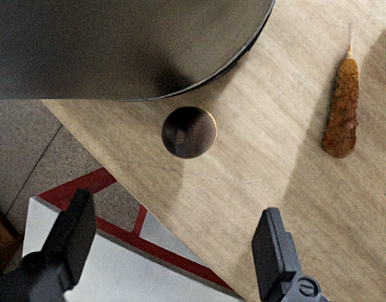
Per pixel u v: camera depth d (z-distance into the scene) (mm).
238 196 283
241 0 109
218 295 377
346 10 233
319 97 251
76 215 122
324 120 253
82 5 50
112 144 307
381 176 247
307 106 255
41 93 93
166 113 288
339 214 262
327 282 274
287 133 263
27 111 1354
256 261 141
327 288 274
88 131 312
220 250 296
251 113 268
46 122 1334
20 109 1363
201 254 302
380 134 242
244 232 287
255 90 264
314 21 242
